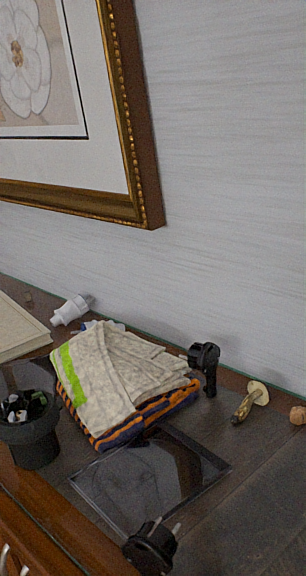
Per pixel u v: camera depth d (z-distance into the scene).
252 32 0.547
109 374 0.689
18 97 0.901
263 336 0.710
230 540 0.507
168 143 0.704
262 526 0.516
